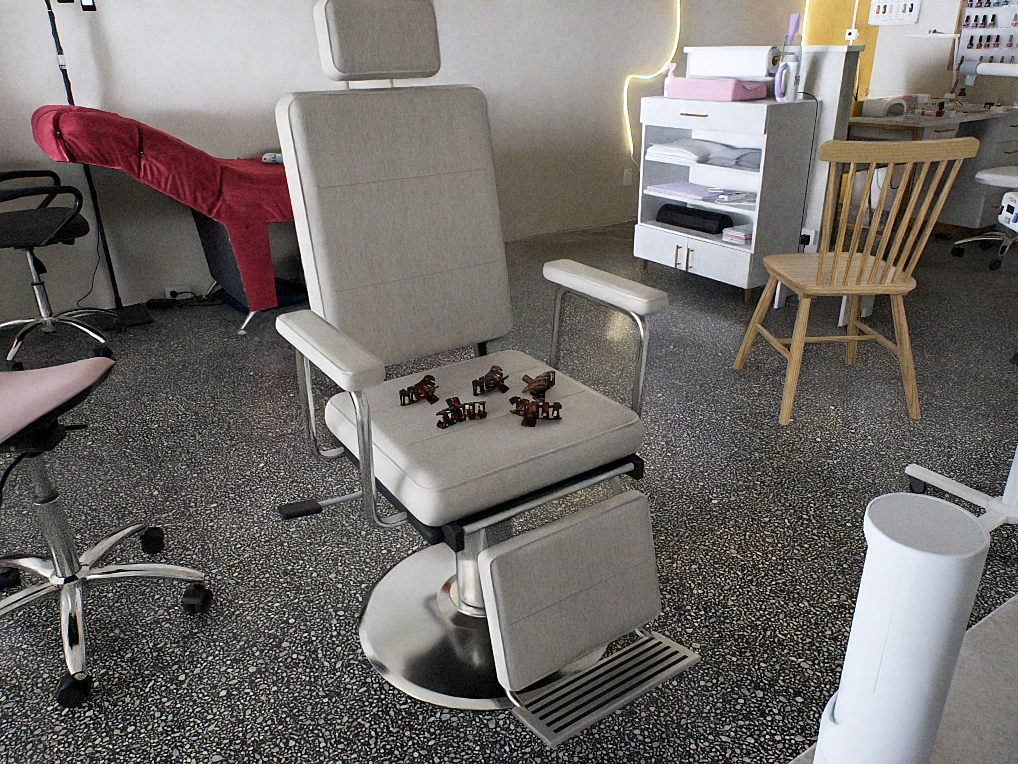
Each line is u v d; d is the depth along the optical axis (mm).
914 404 2566
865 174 5727
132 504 2181
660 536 1992
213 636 1684
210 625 1716
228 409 2745
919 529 264
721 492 2180
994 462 2305
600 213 5349
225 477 2309
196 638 1679
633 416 1469
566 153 5023
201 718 1478
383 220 1543
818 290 2439
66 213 3162
